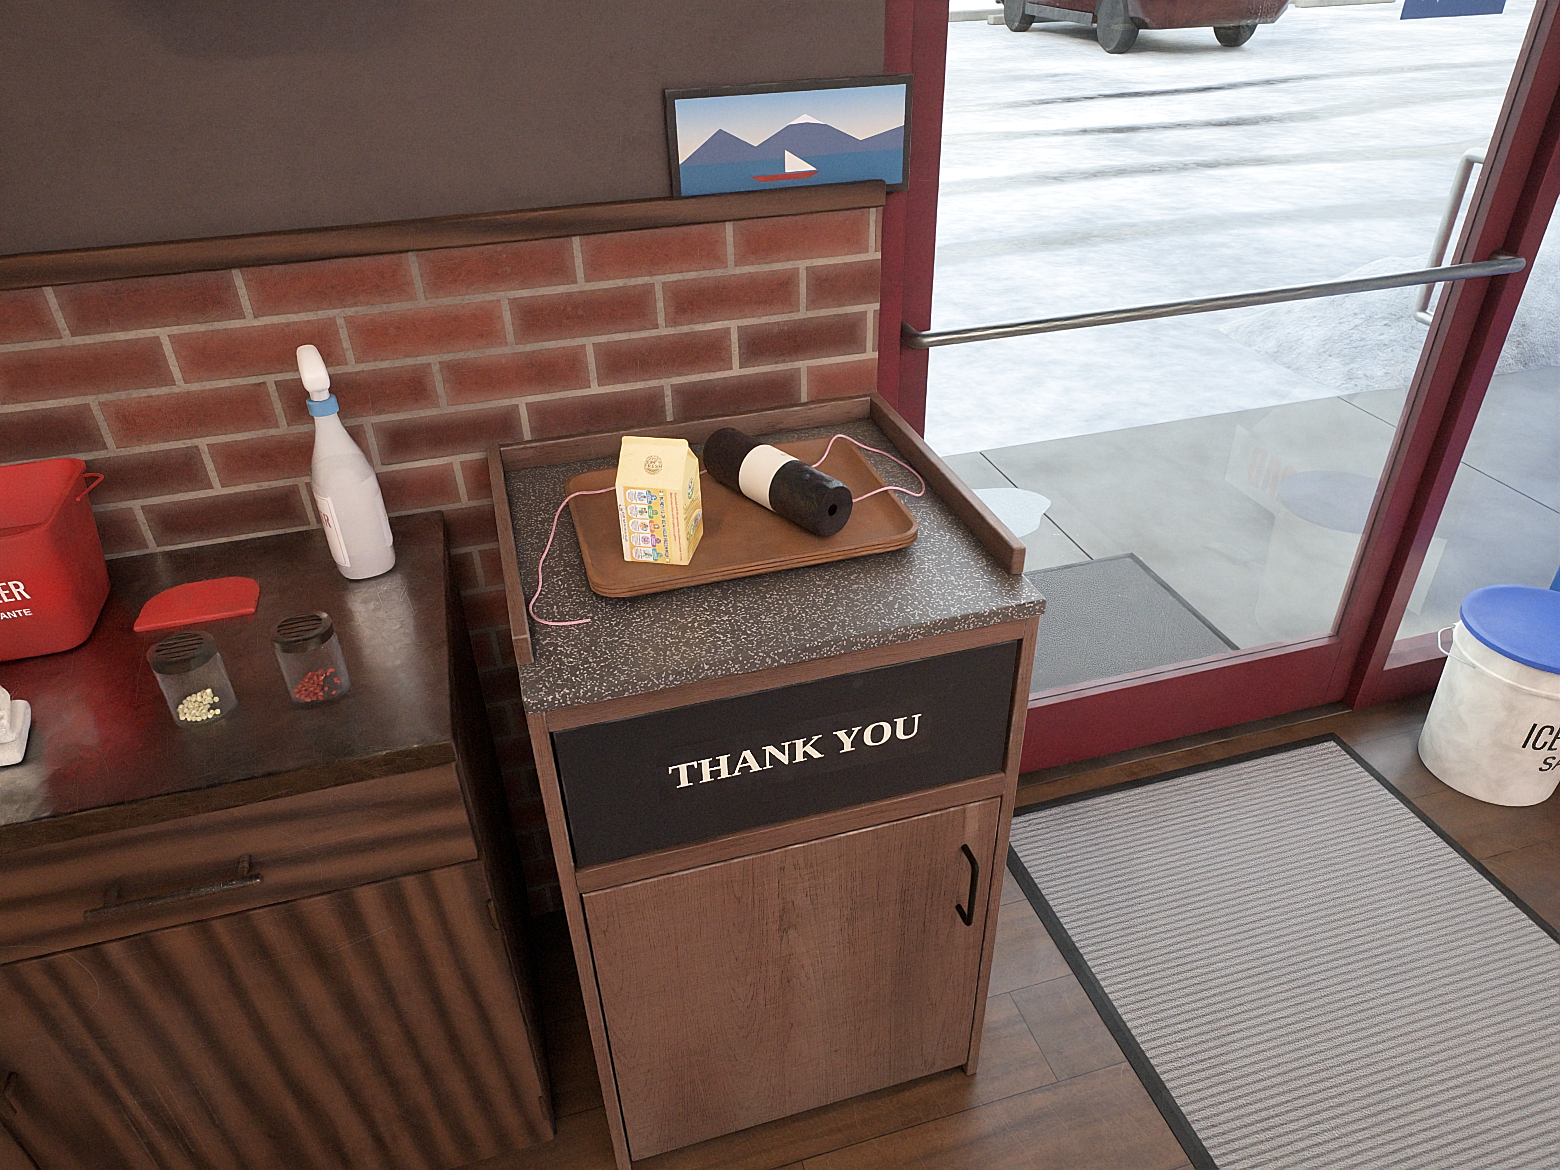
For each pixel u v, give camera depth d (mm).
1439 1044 1767
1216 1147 1631
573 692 1097
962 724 1306
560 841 1215
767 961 1435
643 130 1364
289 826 1133
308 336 1368
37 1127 1261
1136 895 2044
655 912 1321
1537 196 1852
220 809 1080
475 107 1296
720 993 1443
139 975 1183
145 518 1433
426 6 1227
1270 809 2227
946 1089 1729
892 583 1253
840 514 1309
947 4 1435
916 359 1709
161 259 1264
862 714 1248
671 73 1338
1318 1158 1613
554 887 2018
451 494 1538
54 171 1210
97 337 1300
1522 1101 1682
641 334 1492
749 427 1595
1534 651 2066
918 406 1756
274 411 1406
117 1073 1251
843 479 1447
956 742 1320
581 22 1280
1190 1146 1636
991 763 1360
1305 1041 1777
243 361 1362
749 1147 1655
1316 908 2008
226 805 1079
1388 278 1811
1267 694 2423
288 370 1384
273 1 1184
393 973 1293
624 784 1202
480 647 1689
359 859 1184
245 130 1241
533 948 1854
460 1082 1437
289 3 1189
